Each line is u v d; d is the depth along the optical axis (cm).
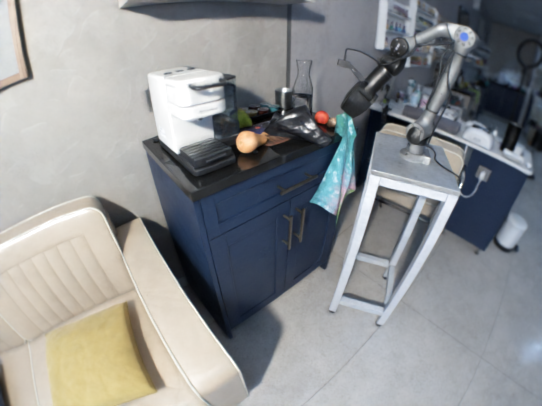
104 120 76.2
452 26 53.8
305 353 108.8
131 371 55.9
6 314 55.7
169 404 56.2
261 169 72.3
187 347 58.3
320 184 98.3
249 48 99.0
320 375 99.5
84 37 58.4
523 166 106.6
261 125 96.0
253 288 105.2
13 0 35.5
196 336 61.0
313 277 146.1
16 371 52.3
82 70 63.3
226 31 88.6
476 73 444.7
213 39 87.2
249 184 73.8
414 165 78.5
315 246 125.3
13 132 55.7
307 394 92.5
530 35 367.3
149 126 88.6
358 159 209.5
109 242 77.7
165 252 121.5
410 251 159.2
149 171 97.1
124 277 85.0
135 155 90.1
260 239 91.4
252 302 110.9
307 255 124.2
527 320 101.1
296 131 81.4
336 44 129.7
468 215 147.5
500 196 124.4
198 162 64.1
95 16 57.1
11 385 47.2
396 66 72.8
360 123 185.4
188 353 57.0
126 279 85.8
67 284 70.8
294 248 110.1
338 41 129.5
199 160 64.0
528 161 113.1
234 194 71.7
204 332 62.2
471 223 147.1
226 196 70.1
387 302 109.8
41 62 52.9
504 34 427.3
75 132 71.0
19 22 41.7
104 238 76.1
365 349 108.2
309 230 112.8
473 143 127.3
